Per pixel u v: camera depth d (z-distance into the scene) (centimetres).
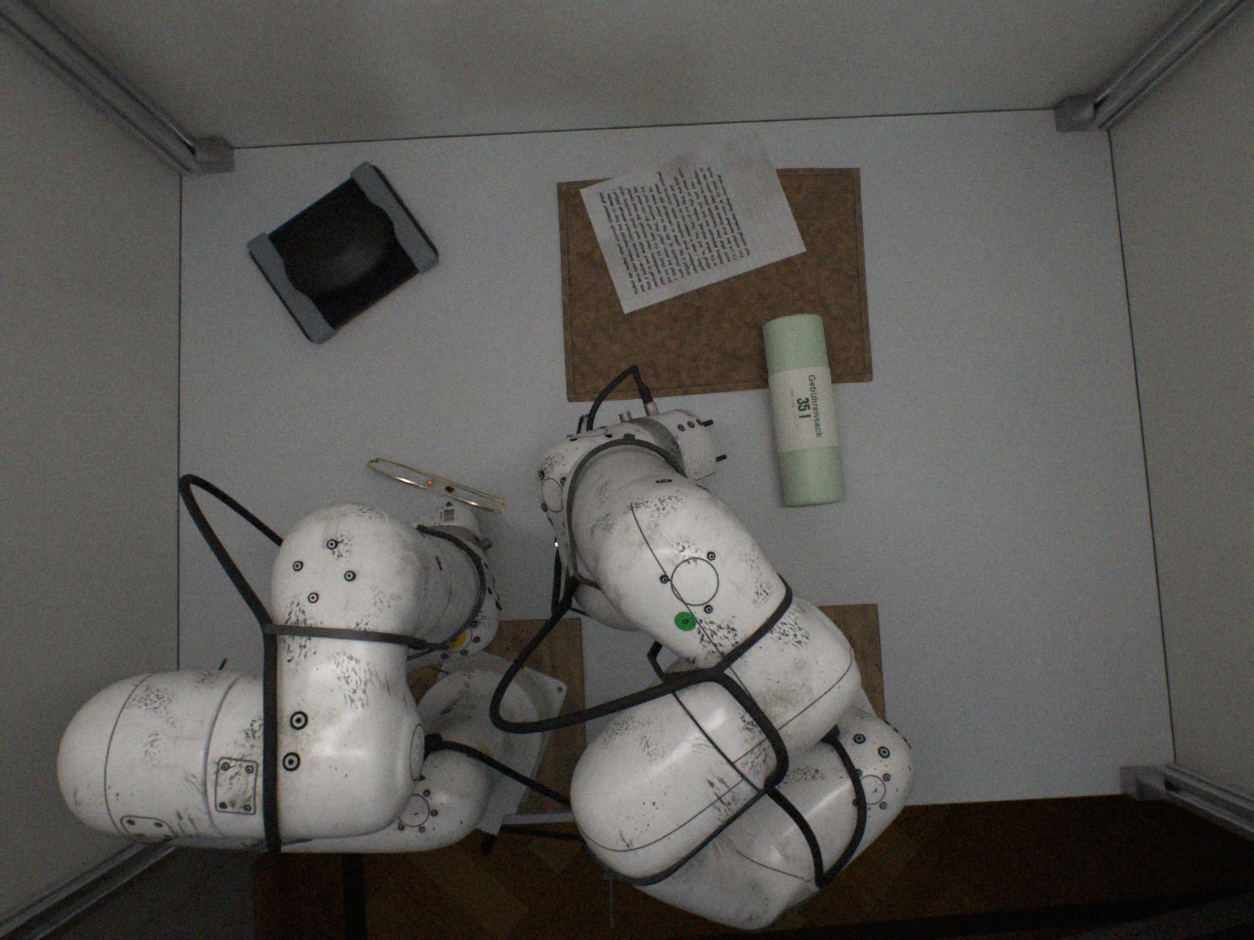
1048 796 81.2
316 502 84.6
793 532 83.9
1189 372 76.9
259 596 83.7
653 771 38.7
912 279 86.2
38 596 64.0
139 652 76.8
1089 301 85.9
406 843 54.0
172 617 82.6
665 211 86.6
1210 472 74.7
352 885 154.0
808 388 78.6
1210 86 72.1
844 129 87.8
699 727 39.4
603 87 80.1
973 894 152.8
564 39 72.1
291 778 35.6
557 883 153.7
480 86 78.9
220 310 86.6
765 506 84.2
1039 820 154.0
